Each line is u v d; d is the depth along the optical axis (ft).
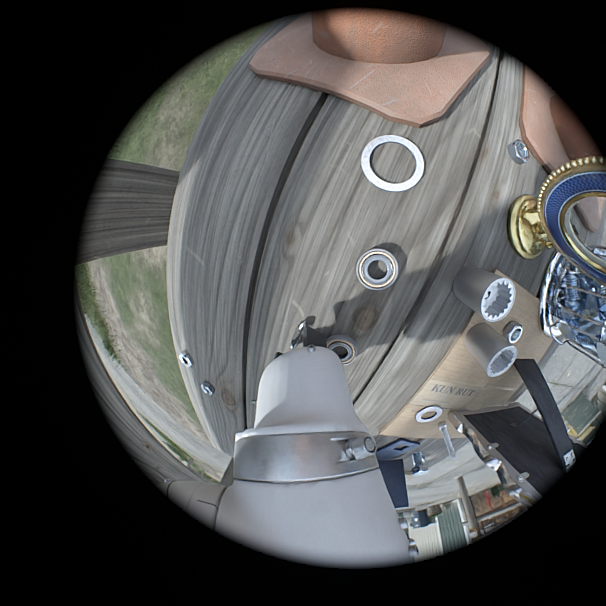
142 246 0.417
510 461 0.244
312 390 0.255
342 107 0.310
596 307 0.222
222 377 0.600
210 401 0.688
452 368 0.510
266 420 0.222
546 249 0.387
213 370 0.592
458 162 0.342
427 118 0.284
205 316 0.506
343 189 0.382
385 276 0.418
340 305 0.469
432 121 0.300
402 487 0.561
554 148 0.240
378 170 0.364
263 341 0.519
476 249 0.408
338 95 0.284
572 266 0.340
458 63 0.196
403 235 0.409
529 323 0.454
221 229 0.415
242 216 0.404
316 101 0.309
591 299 0.248
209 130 0.312
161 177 0.377
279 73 0.236
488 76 0.216
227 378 0.598
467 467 5.408
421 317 0.472
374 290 0.453
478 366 0.509
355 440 0.192
